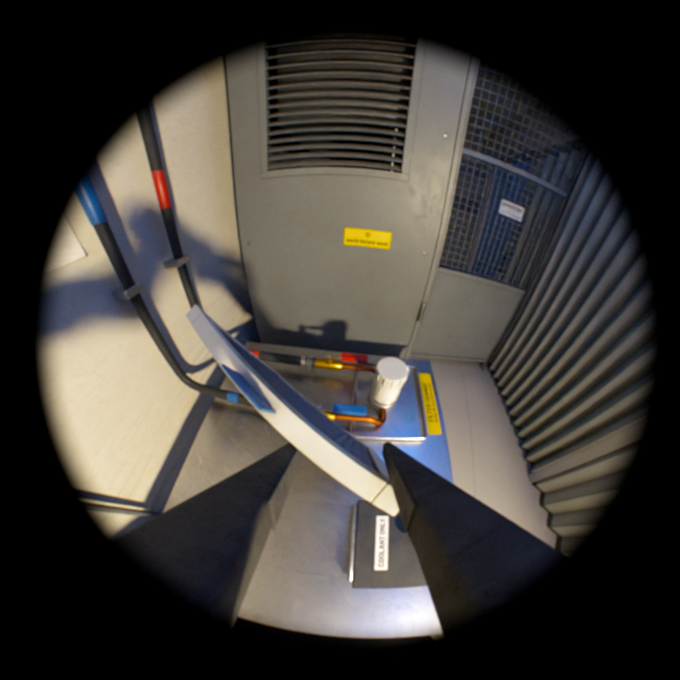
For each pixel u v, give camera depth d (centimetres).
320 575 19.5
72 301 15.6
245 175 39.6
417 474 8.0
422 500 5.9
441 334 161.2
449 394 158.6
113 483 20.1
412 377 56.0
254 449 37.1
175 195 30.8
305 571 19.8
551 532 62.2
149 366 33.1
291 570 19.7
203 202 40.9
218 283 59.2
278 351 61.1
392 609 15.5
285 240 53.4
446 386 165.4
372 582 18.1
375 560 20.9
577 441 69.8
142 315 26.9
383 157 36.6
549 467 80.0
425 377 56.6
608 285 58.8
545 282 106.9
